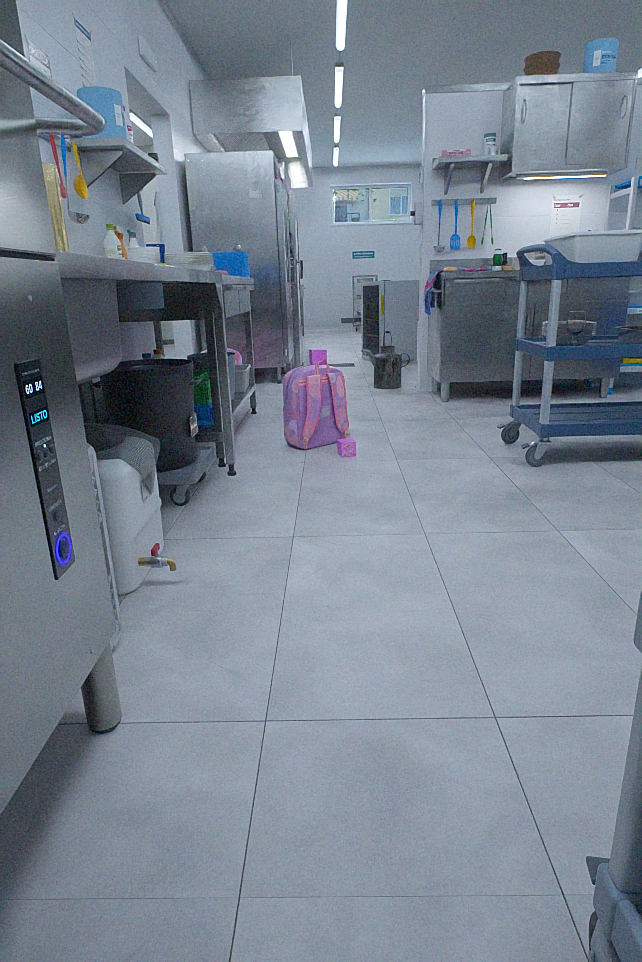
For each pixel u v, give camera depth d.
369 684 1.253
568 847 0.879
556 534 1.964
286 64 5.763
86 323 1.260
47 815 0.962
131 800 0.985
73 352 1.198
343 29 4.833
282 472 2.721
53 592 0.894
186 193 4.954
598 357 2.506
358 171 10.740
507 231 4.325
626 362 4.269
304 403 3.002
